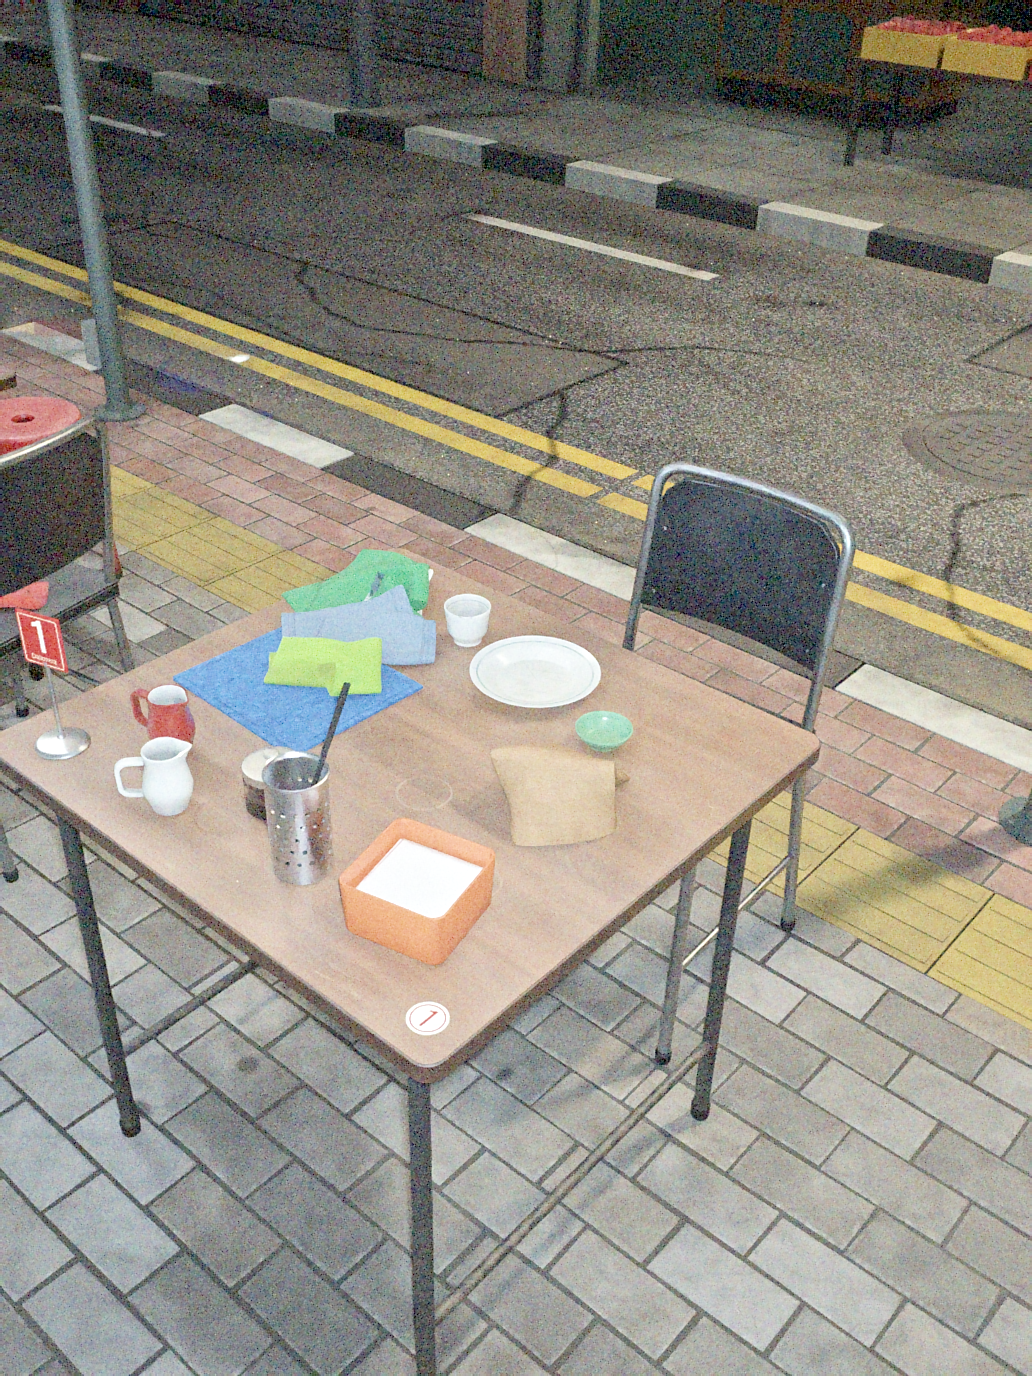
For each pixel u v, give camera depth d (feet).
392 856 4.844
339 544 12.480
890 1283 6.393
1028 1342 6.162
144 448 14.170
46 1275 6.320
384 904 4.555
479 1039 4.408
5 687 10.382
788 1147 7.030
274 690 5.988
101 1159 6.853
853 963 8.149
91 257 13.895
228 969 7.979
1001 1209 6.739
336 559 12.243
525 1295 6.294
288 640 6.180
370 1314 6.203
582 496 13.449
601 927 4.812
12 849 8.831
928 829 9.232
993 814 9.378
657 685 6.126
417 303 18.349
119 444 14.265
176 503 13.102
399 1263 6.411
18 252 19.887
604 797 5.133
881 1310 6.270
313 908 4.852
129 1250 6.437
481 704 5.963
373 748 5.670
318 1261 6.407
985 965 8.167
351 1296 6.273
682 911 6.940
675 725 5.865
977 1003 7.893
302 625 6.410
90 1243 6.463
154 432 14.528
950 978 8.069
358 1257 6.433
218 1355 6.013
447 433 14.683
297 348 16.786
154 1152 6.894
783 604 7.379
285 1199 6.683
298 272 19.385
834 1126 7.135
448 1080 7.329
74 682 10.475
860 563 12.411
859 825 9.258
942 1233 6.620
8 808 9.169
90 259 13.910
